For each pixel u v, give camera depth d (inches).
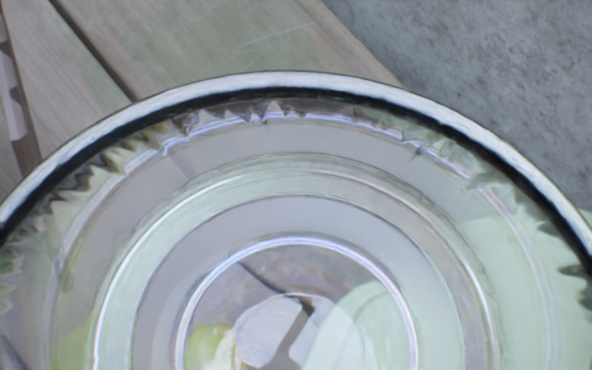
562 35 15.69
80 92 17.28
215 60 17.86
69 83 17.35
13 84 11.83
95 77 17.46
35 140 14.79
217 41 18.06
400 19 19.31
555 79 16.45
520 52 16.82
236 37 18.14
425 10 18.43
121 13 18.16
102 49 17.76
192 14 18.29
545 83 16.73
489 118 18.71
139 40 17.91
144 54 17.78
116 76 17.74
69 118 17.02
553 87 16.61
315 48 18.19
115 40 17.86
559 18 15.51
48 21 17.93
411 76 20.17
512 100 17.77
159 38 17.97
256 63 17.91
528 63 16.81
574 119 16.63
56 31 17.84
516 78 17.32
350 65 18.09
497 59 17.46
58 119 16.99
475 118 19.11
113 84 17.43
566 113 16.71
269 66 17.91
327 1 21.22
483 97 18.46
